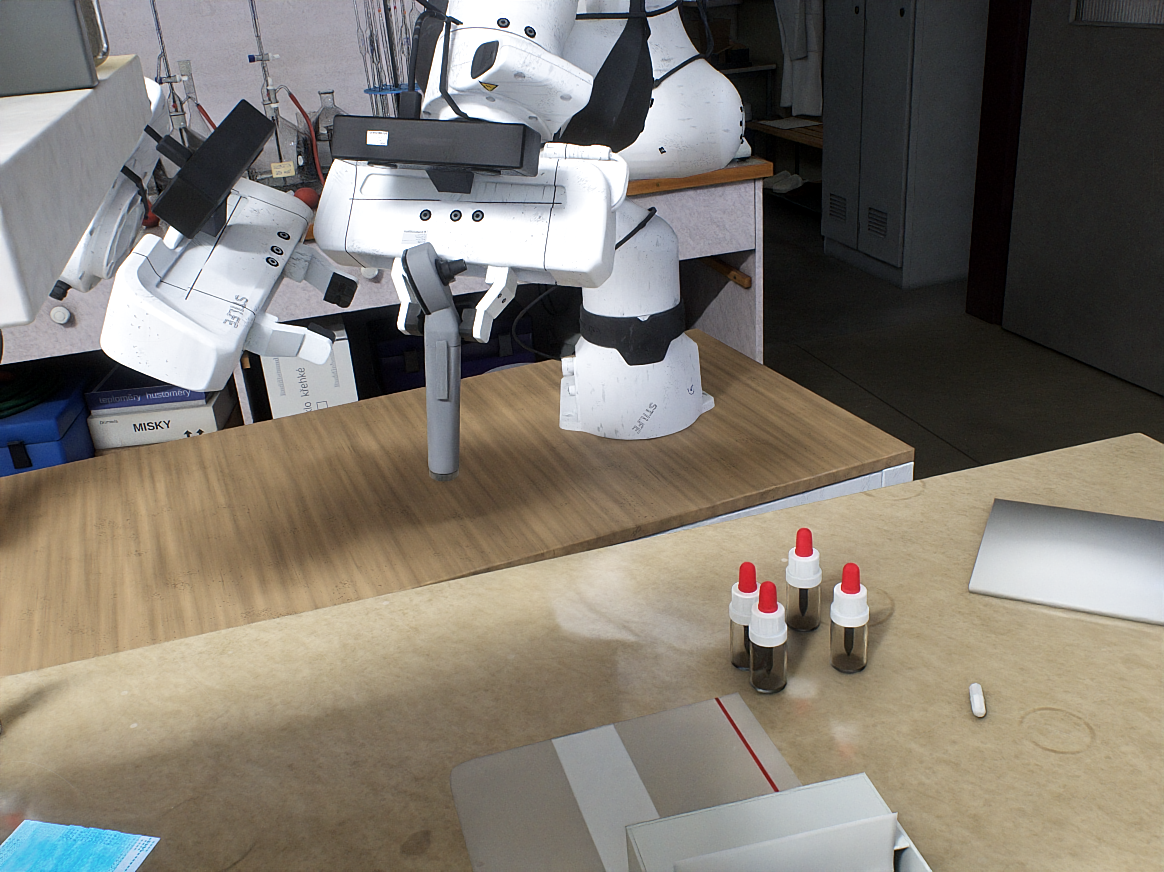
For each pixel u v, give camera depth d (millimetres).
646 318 1174
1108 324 3202
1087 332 3290
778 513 958
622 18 818
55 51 210
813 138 4874
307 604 950
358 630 838
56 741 740
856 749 675
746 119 5855
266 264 665
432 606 861
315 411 1366
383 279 2303
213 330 592
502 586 881
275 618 862
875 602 821
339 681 779
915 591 831
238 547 1054
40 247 138
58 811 677
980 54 3870
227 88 2751
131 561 1044
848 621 725
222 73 2735
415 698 755
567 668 774
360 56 2813
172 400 2527
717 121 1077
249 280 644
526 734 711
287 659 809
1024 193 3432
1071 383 3209
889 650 765
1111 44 2990
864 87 4112
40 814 676
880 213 4176
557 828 633
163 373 597
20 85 210
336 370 2391
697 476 1122
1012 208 3551
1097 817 611
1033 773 645
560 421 1260
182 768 705
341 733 726
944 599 818
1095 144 3115
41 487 1216
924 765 658
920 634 780
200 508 1138
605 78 796
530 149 629
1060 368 3321
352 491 1149
